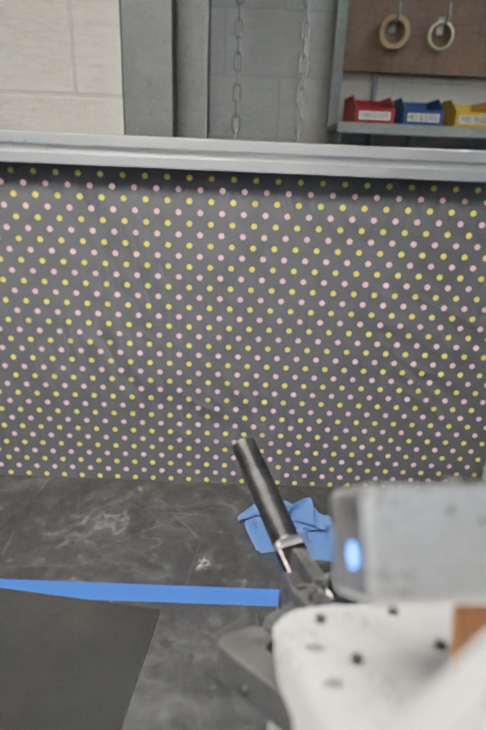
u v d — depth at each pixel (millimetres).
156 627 656
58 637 634
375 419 902
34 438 922
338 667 145
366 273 806
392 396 885
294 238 787
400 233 783
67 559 759
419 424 905
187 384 880
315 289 816
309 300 823
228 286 816
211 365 867
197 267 805
